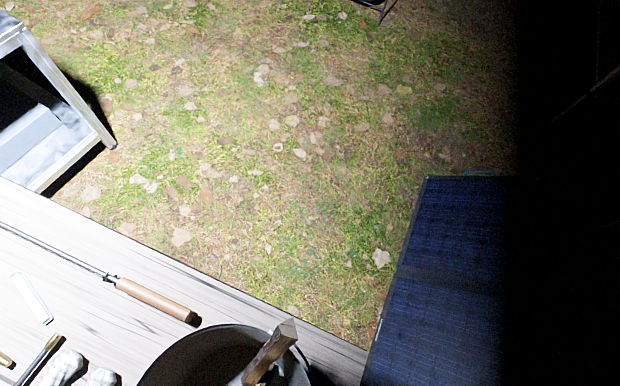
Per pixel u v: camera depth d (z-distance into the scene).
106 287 0.601
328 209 1.555
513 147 1.830
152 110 1.680
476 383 1.074
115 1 1.970
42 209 0.647
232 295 0.618
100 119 1.626
